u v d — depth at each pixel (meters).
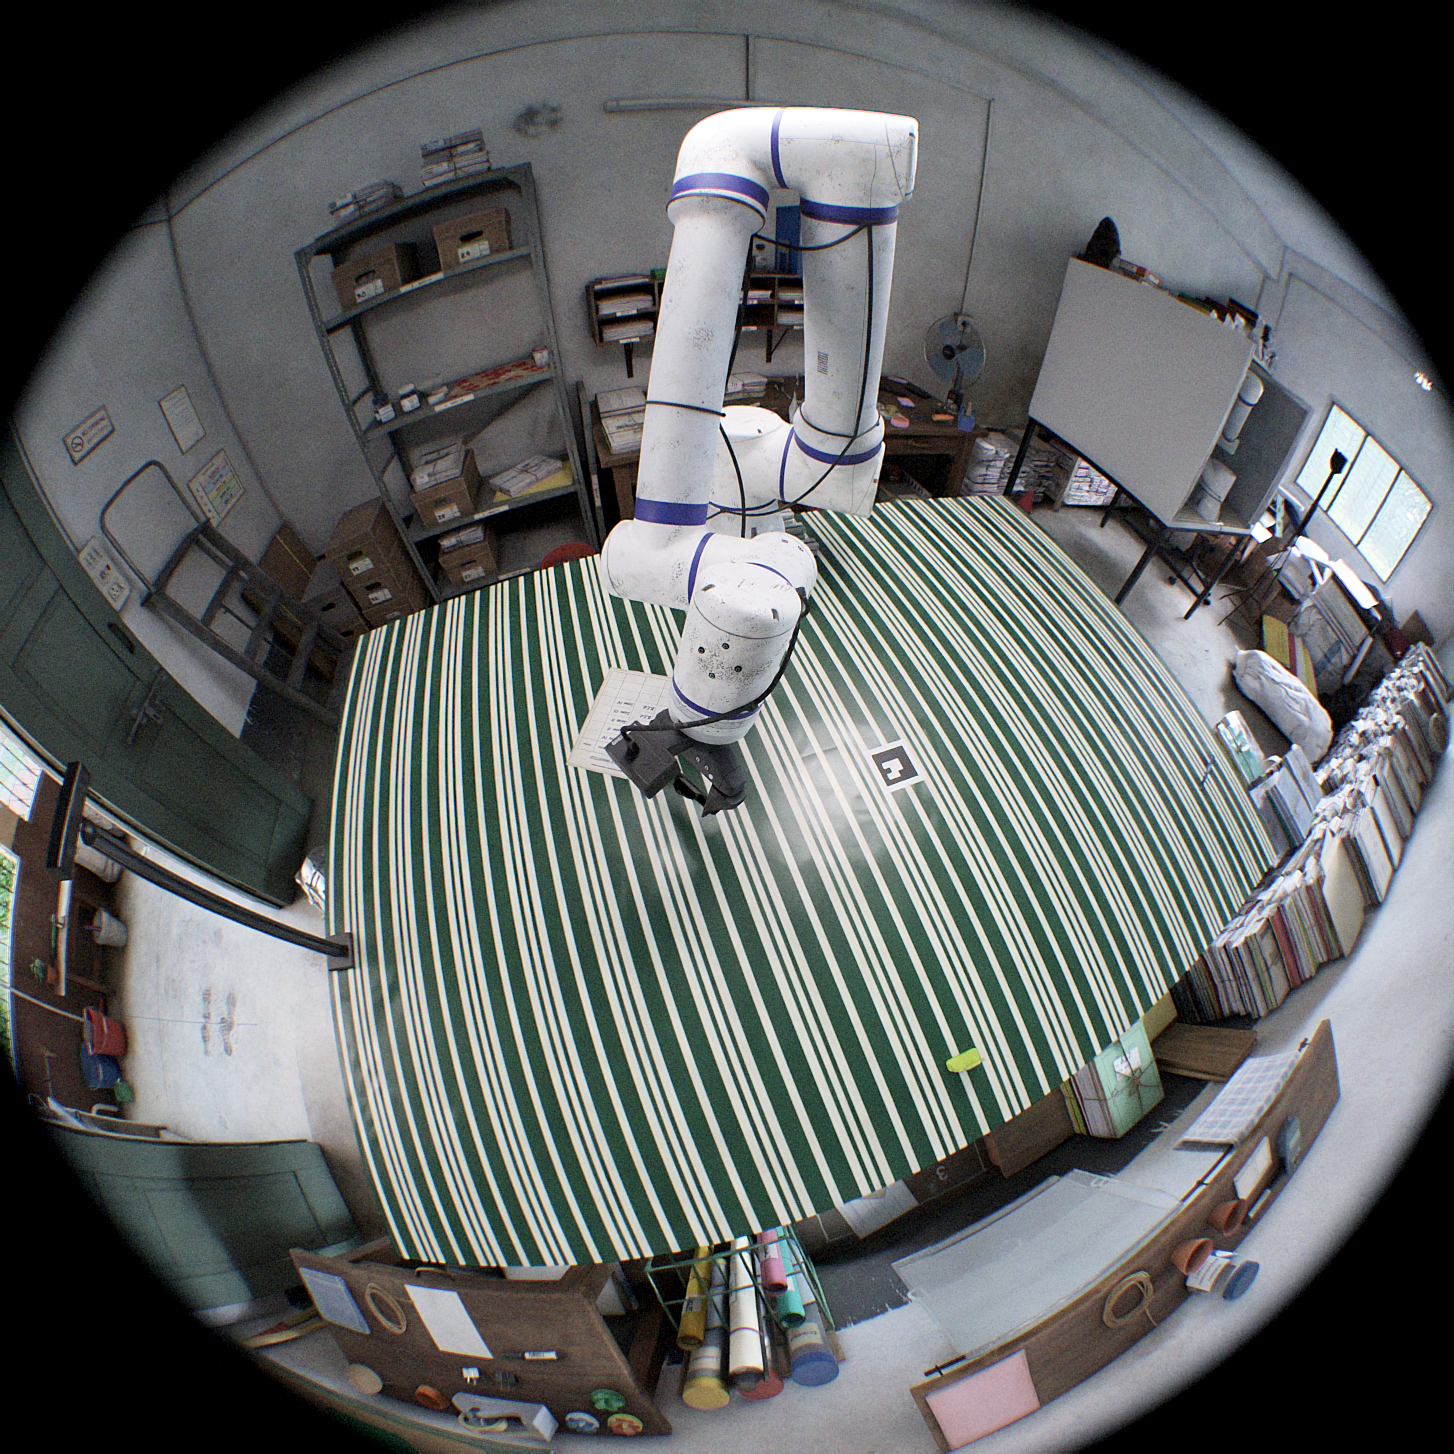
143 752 0.739
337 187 0.531
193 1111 0.748
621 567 0.542
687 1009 0.581
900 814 0.729
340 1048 0.498
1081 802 0.729
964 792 0.746
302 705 1.493
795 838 0.711
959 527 1.153
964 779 0.759
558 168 0.924
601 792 0.751
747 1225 0.414
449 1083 0.499
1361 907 0.581
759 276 1.421
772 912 0.653
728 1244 0.891
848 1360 0.376
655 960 0.617
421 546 2.277
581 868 0.685
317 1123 0.948
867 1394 0.253
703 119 0.845
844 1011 0.577
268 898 1.305
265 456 1.386
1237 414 1.058
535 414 1.942
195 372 0.749
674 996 0.591
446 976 0.586
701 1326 0.468
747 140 0.237
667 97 0.709
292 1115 0.934
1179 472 1.261
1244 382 0.855
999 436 2.639
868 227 0.323
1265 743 1.801
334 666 2.039
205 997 1.091
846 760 0.780
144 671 0.735
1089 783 0.749
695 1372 0.345
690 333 0.394
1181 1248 0.190
